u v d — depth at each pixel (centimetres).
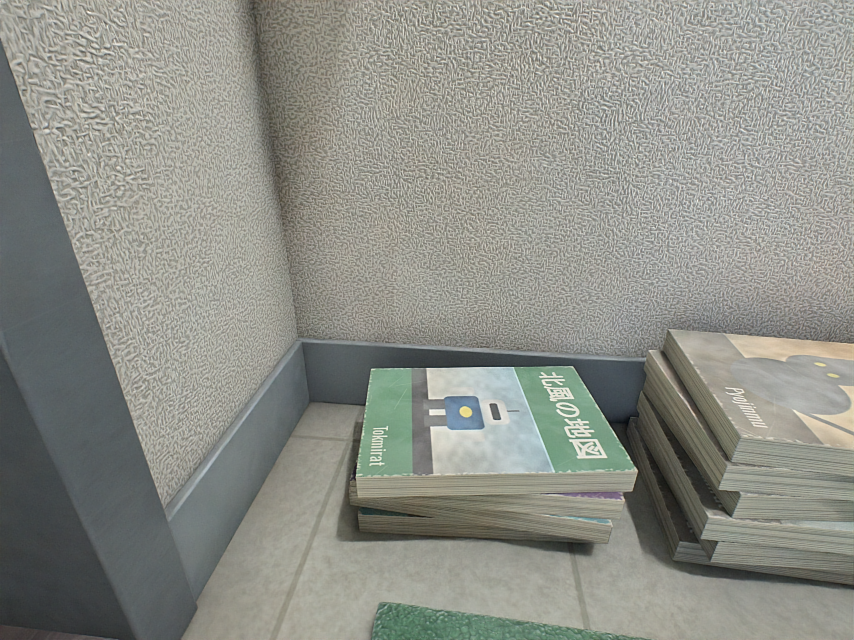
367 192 31.0
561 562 25.4
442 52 26.9
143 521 18.5
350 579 24.4
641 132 27.7
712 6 24.7
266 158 29.5
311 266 33.8
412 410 28.1
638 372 34.3
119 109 17.2
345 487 30.2
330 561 25.3
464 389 30.2
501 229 31.2
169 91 20.0
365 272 33.6
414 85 27.9
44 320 13.7
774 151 27.4
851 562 23.1
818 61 25.3
